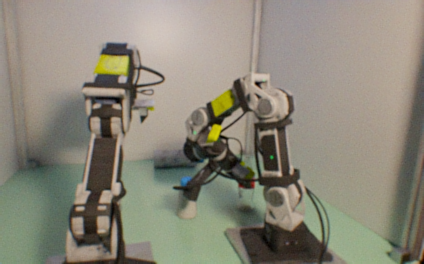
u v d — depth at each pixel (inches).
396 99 26.14
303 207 24.31
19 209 30.52
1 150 36.60
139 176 41.78
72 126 45.01
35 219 28.62
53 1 40.84
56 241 25.08
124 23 44.61
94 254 18.02
